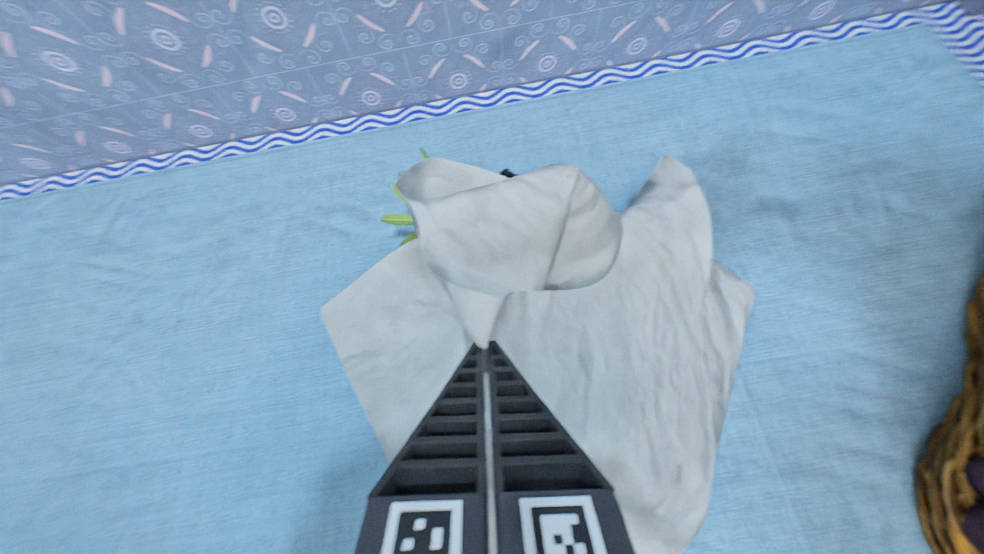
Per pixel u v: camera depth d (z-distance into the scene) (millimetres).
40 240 416
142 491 310
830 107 381
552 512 93
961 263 313
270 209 402
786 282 322
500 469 105
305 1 319
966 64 385
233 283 373
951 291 306
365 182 403
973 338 286
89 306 379
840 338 301
